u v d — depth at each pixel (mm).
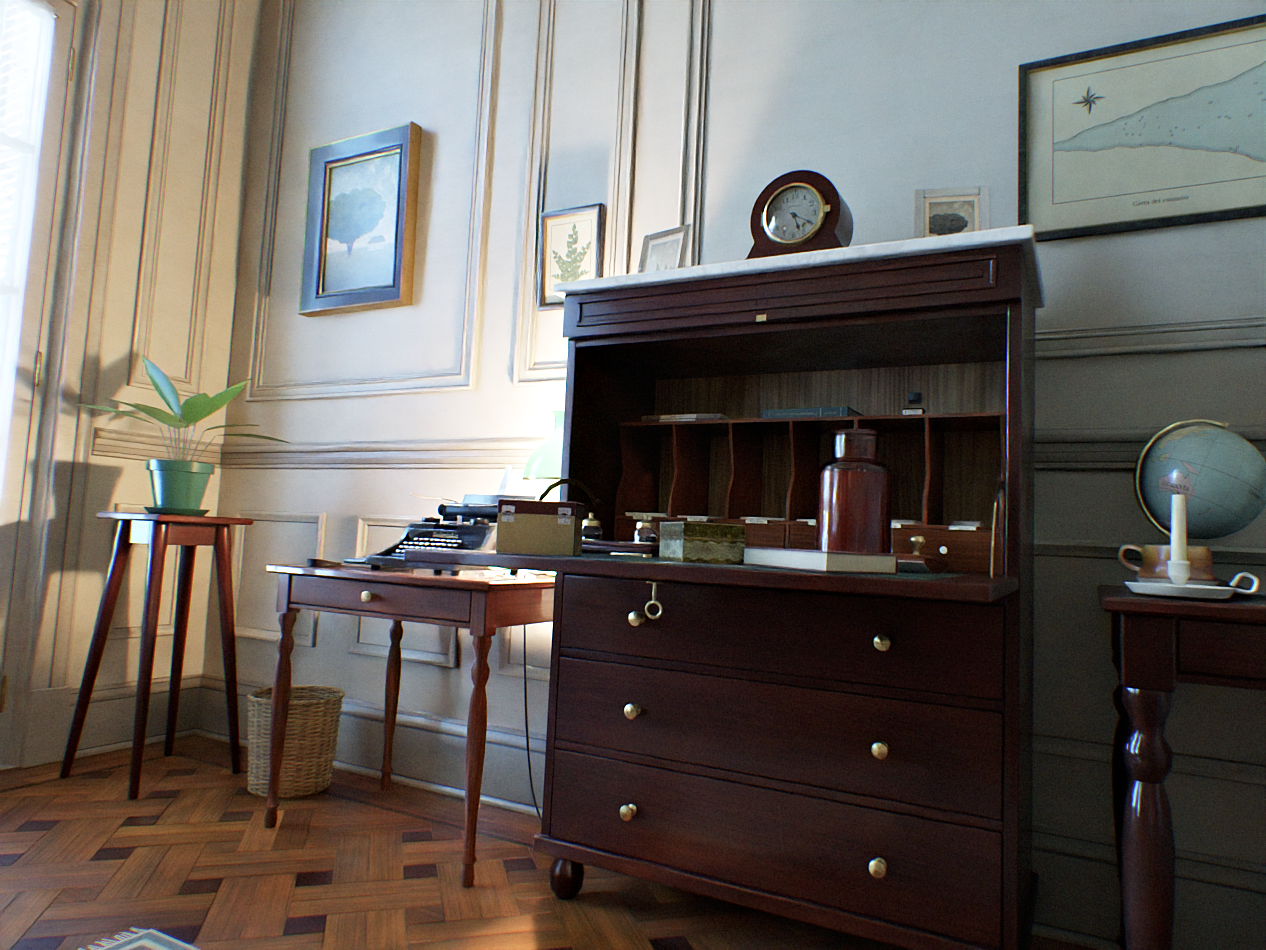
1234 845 1642
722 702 1668
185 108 3073
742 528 1341
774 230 1898
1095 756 1752
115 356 2852
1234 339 1715
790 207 1885
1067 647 1810
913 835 1478
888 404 1973
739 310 1704
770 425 1932
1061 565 1831
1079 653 1798
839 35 2193
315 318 3032
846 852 1528
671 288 1789
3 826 2097
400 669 2566
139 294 2908
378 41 3019
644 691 1750
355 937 1613
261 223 3201
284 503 3014
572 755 1816
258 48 3343
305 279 3013
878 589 1080
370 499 2817
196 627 3111
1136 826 1161
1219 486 1443
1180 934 1652
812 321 1659
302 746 2429
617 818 1751
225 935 1598
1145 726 1172
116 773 2569
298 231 3122
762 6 2307
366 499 2826
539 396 2532
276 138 3223
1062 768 1792
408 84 2925
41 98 2683
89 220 2760
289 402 3054
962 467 1882
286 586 2209
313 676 2862
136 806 2285
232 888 1803
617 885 1911
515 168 2662
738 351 1884
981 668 1453
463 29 2828
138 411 2921
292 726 2412
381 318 2876
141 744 2371
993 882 1412
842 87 2175
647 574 1238
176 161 3043
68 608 2692
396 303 2801
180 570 2751
